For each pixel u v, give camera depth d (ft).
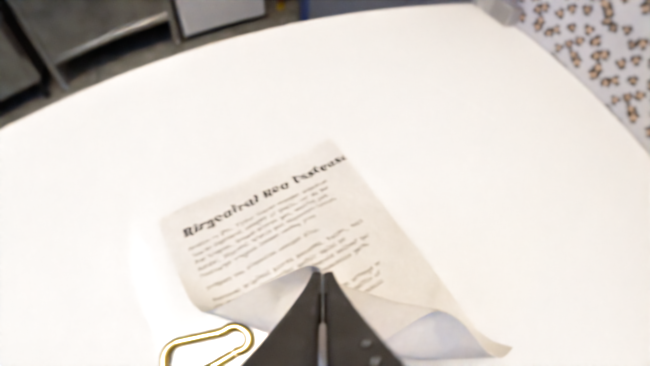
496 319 0.583
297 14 5.593
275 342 0.249
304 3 4.970
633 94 0.961
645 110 0.932
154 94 0.856
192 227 0.641
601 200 0.794
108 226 0.619
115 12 3.747
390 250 0.645
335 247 0.628
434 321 0.435
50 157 0.701
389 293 0.583
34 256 0.548
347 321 0.295
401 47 1.091
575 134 0.955
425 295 0.589
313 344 0.253
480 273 0.641
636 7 0.804
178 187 0.694
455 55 1.113
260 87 0.898
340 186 0.727
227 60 0.962
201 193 0.691
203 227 0.644
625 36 0.897
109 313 0.518
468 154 0.830
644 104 0.928
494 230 0.704
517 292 0.618
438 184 0.763
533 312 0.592
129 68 4.432
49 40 3.327
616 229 0.737
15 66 3.187
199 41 4.900
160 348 0.499
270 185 0.714
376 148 0.807
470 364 0.529
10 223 0.579
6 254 0.535
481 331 0.568
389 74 0.987
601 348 0.538
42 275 0.529
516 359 0.533
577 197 0.789
